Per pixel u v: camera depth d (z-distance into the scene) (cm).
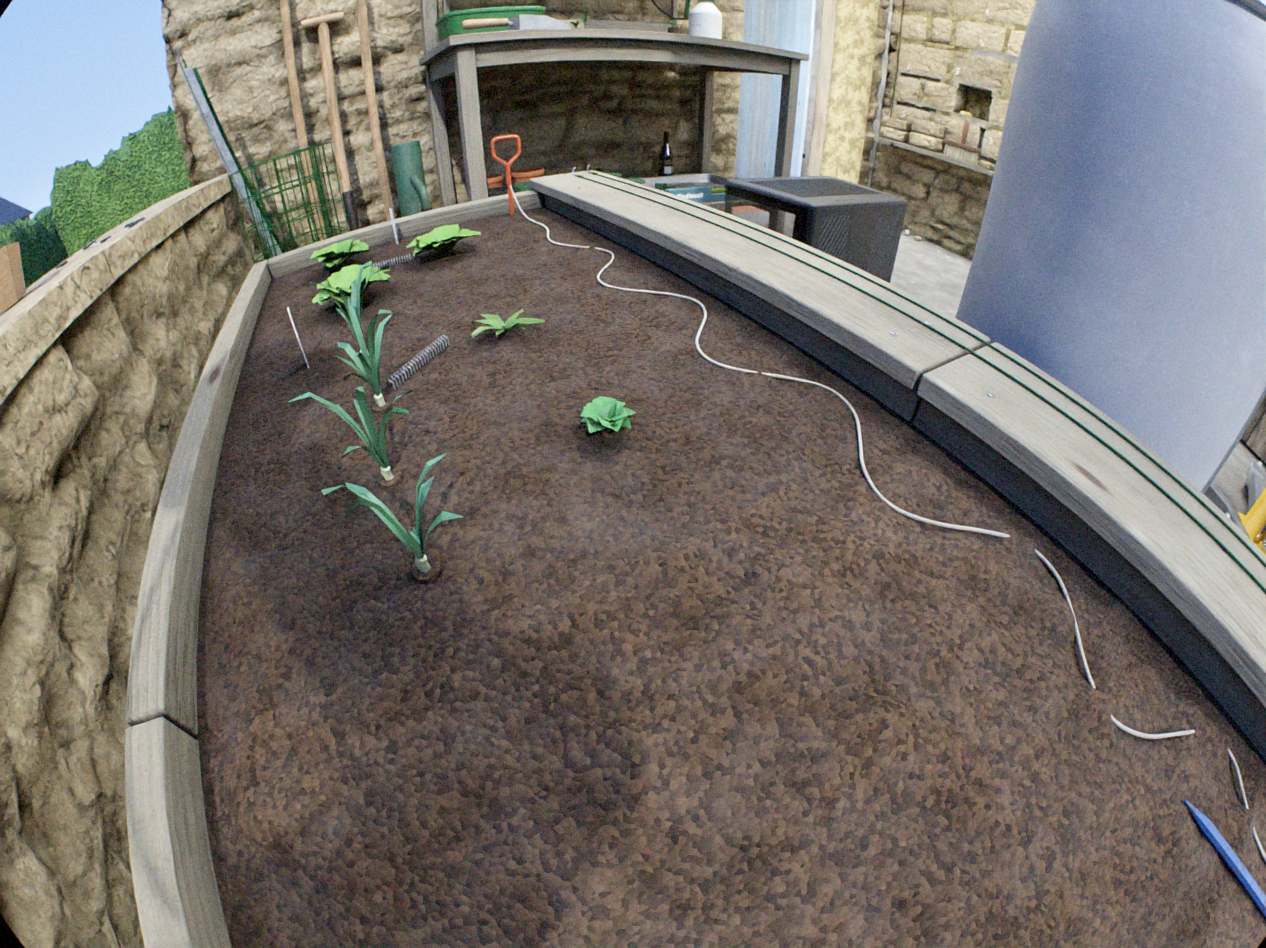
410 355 55.9
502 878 18.7
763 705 26.5
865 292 54.1
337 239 88.7
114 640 28.5
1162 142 23.7
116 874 14.6
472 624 30.0
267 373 54.3
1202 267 25.8
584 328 59.4
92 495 31.9
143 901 10.6
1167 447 36.6
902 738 23.4
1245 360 26.5
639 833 21.4
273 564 32.5
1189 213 24.6
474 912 17.2
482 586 32.4
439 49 93.0
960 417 38.8
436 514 37.1
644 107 168.4
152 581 25.7
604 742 24.2
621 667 28.5
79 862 11.7
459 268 77.8
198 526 33.1
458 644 28.7
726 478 40.1
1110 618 27.6
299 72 101.2
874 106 217.7
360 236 91.0
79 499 28.2
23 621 16.9
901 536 35.2
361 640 28.7
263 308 72.3
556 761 24.1
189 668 24.2
